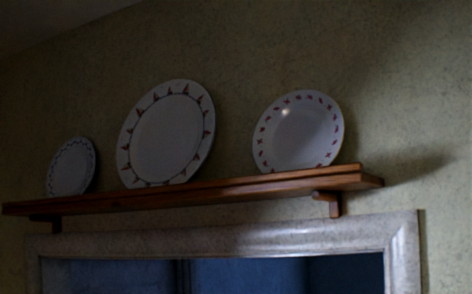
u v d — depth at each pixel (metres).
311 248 0.933
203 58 1.133
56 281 1.377
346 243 0.901
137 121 1.188
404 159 0.873
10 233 1.441
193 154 1.065
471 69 0.824
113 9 1.297
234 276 2.754
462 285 0.789
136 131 1.183
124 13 1.289
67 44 1.398
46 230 1.349
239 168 1.049
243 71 1.073
